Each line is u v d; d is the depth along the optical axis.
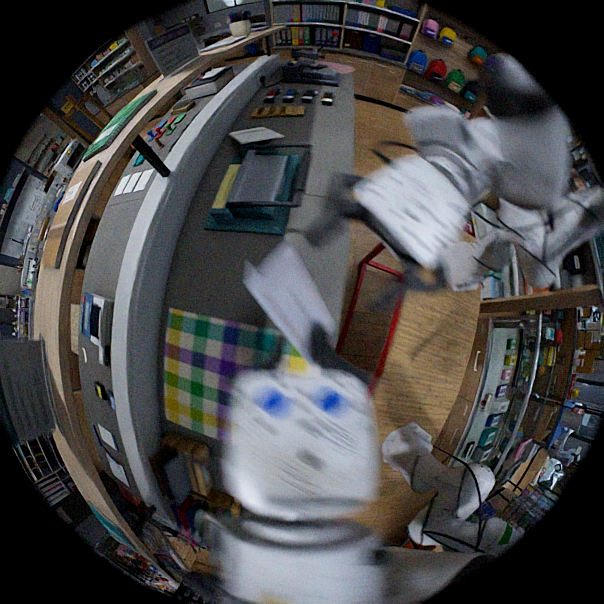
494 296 0.852
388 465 0.480
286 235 0.501
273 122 0.548
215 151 0.531
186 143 0.417
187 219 0.510
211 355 0.472
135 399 0.353
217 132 0.485
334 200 0.171
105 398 0.448
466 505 0.122
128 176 0.540
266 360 0.160
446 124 0.086
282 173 0.466
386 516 1.159
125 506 0.615
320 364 0.178
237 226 0.490
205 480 0.387
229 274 0.493
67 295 0.141
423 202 0.134
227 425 0.453
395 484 1.222
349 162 0.525
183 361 0.472
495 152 0.091
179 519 0.279
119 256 0.504
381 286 1.397
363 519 1.166
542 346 0.929
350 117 0.553
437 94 1.173
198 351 0.472
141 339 0.397
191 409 0.457
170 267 0.496
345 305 1.385
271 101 0.555
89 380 0.459
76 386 0.873
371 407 0.504
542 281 0.184
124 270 0.380
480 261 0.371
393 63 0.833
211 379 0.468
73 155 0.538
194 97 0.575
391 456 0.428
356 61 0.966
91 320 0.420
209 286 0.490
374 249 1.059
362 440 0.092
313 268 0.493
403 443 0.427
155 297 0.446
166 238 0.446
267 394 0.122
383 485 1.226
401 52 0.682
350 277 1.403
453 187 0.126
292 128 0.543
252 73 0.472
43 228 0.517
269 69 0.544
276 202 0.408
